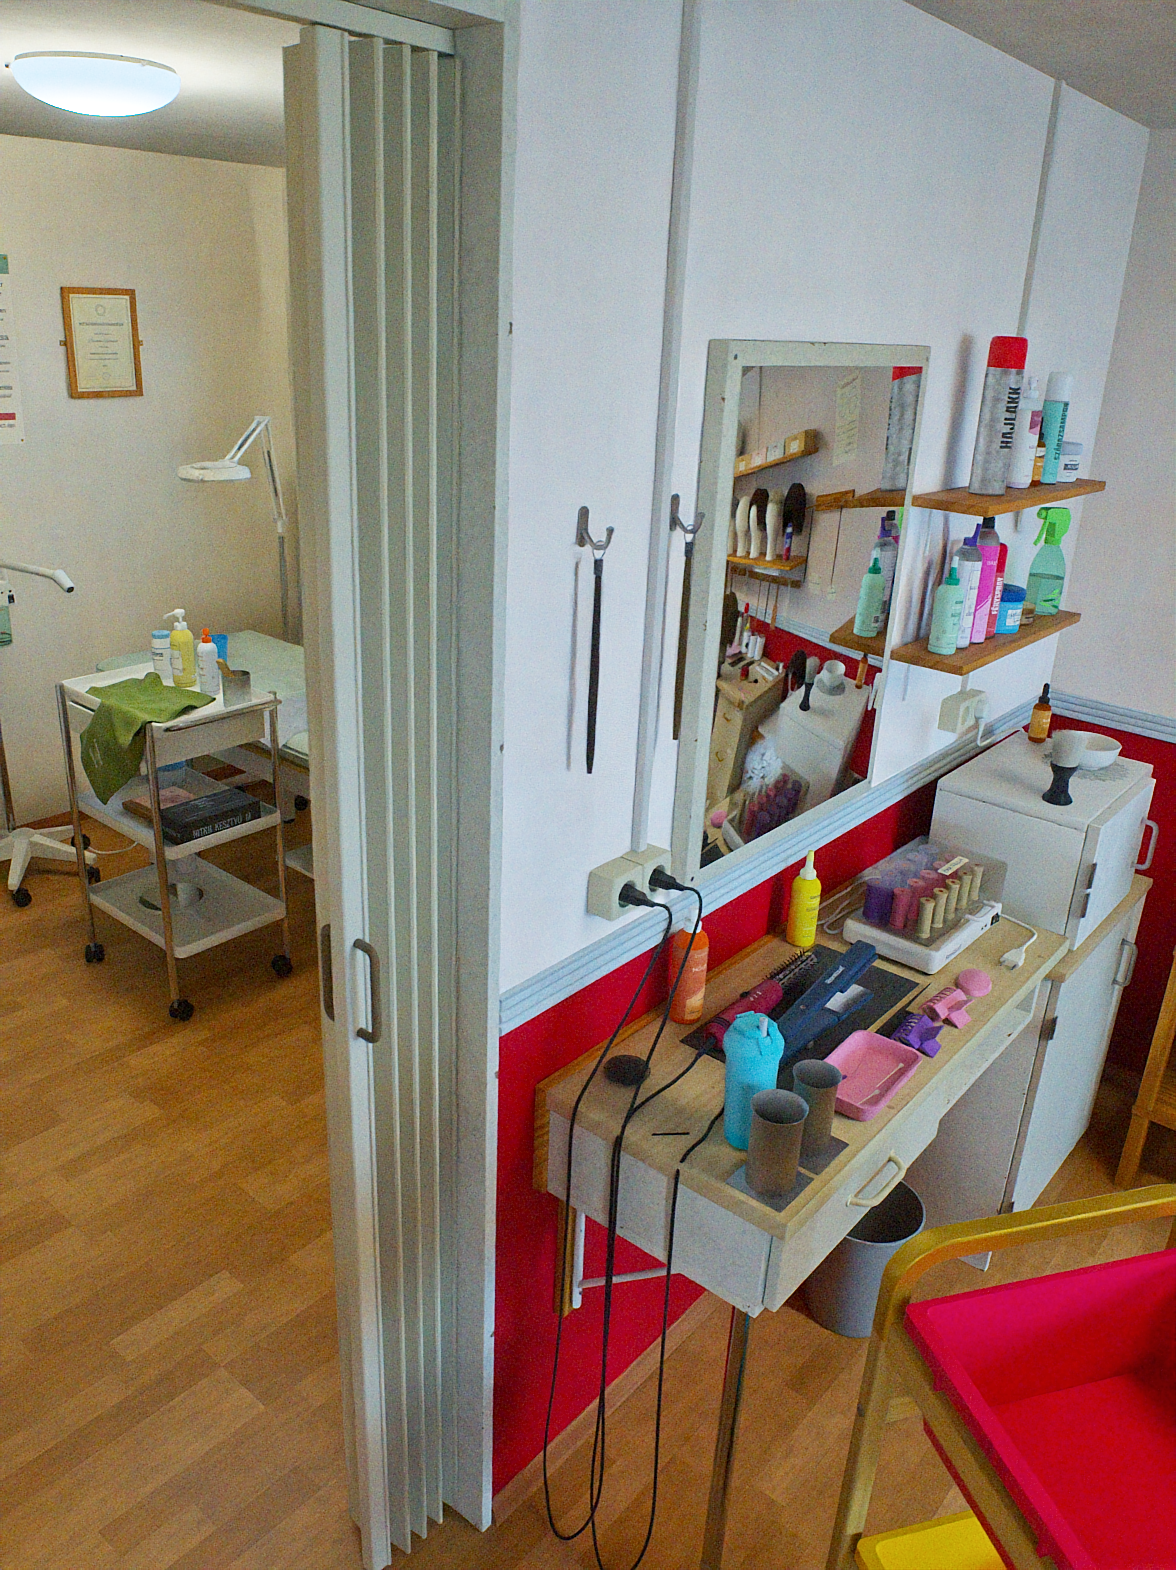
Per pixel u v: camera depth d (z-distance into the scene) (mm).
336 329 1117
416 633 1322
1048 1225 1180
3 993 3196
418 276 1182
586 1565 1805
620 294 1327
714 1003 1840
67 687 3047
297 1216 2479
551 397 1287
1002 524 2392
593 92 1210
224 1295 2269
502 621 1313
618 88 1236
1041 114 2033
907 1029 1740
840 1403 2106
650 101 1279
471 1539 1835
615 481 1410
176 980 3068
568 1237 1773
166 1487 1887
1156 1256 1223
